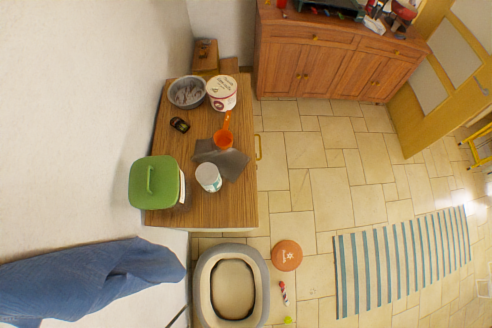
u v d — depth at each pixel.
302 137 1.691
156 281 0.579
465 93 0.824
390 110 1.760
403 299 1.136
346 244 1.353
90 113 0.428
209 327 1.012
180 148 0.786
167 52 0.973
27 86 0.226
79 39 0.342
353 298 1.191
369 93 1.595
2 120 0.181
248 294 1.201
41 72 0.253
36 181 0.260
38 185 0.264
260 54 1.270
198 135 0.806
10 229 0.187
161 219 0.685
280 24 1.038
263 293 1.161
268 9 1.040
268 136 1.698
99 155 0.472
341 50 1.187
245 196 0.714
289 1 1.092
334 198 1.494
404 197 1.468
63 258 0.242
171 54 1.040
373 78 1.407
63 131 0.336
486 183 1.450
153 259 0.686
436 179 1.513
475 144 1.406
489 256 1.106
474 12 0.534
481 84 0.669
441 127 1.108
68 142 0.353
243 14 1.363
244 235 1.411
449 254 1.216
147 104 0.778
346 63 1.295
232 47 1.686
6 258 0.164
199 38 1.570
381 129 1.723
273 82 1.547
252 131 0.808
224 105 0.798
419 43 1.005
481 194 1.406
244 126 0.817
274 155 1.635
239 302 1.182
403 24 1.094
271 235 1.408
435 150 1.634
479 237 1.222
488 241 1.179
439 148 1.643
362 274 1.256
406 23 1.087
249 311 1.191
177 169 0.541
